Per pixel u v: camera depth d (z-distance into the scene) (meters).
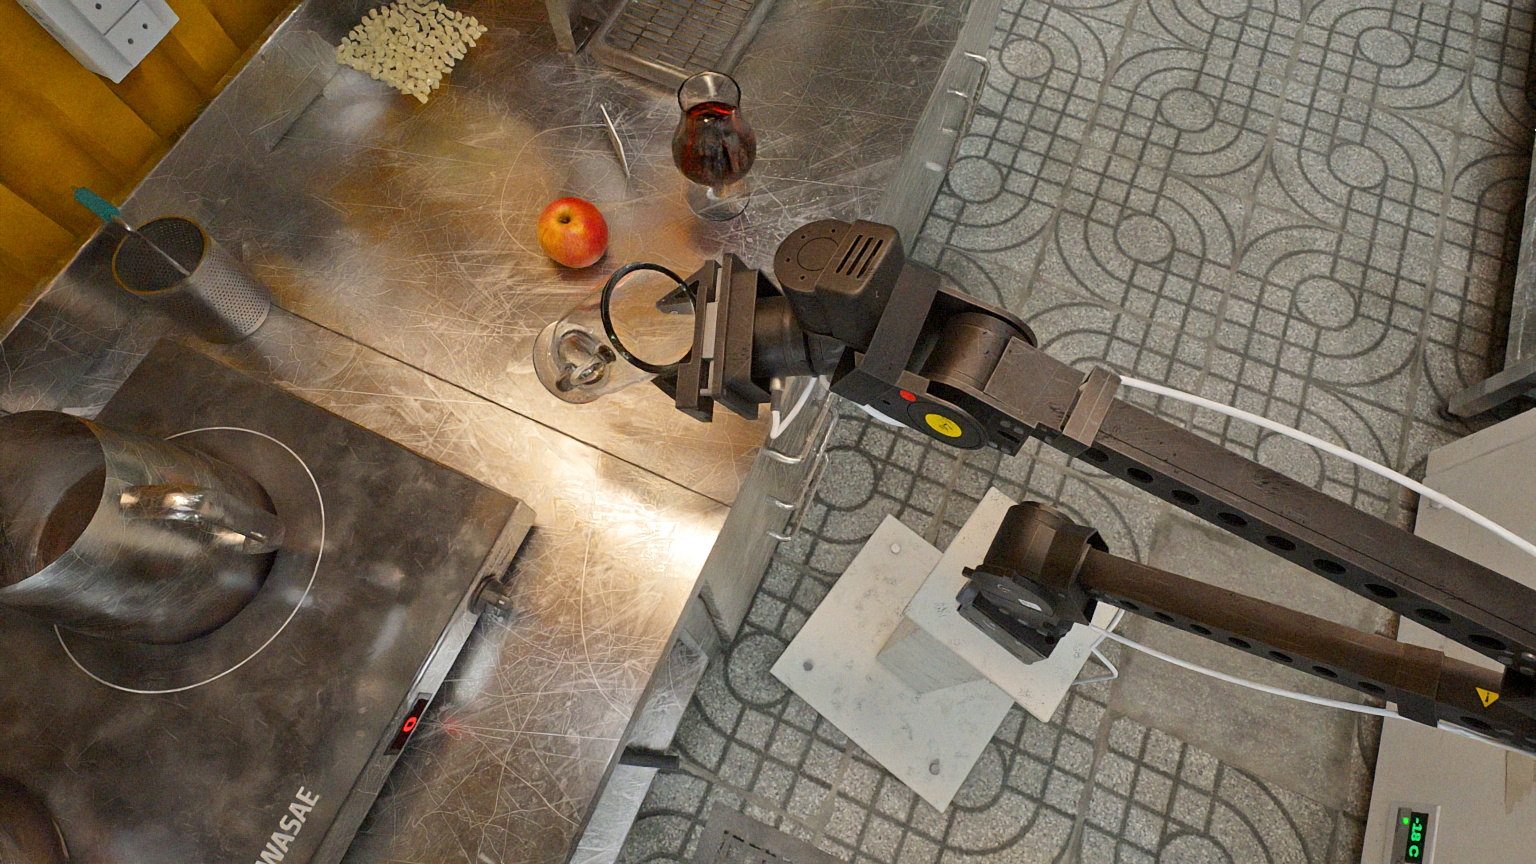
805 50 0.954
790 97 0.928
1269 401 1.701
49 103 0.714
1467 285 1.802
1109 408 0.484
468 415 0.785
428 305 0.830
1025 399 0.475
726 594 1.052
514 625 0.711
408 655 0.633
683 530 0.742
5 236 0.719
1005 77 2.026
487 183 0.885
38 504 0.603
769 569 1.575
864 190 0.880
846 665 1.497
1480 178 1.907
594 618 0.713
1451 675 0.531
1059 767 1.443
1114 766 1.444
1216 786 1.431
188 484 0.576
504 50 0.956
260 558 0.641
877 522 1.608
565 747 0.675
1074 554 0.684
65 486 0.618
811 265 0.492
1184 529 1.601
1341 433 1.674
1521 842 1.080
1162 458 0.470
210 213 0.862
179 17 0.785
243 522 0.556
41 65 0.693
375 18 0.857
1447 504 0.429
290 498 0.680
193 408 0.711
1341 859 1.389
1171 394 0.465
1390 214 1.871
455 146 0.904
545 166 0.893
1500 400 1.568
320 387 0.796
